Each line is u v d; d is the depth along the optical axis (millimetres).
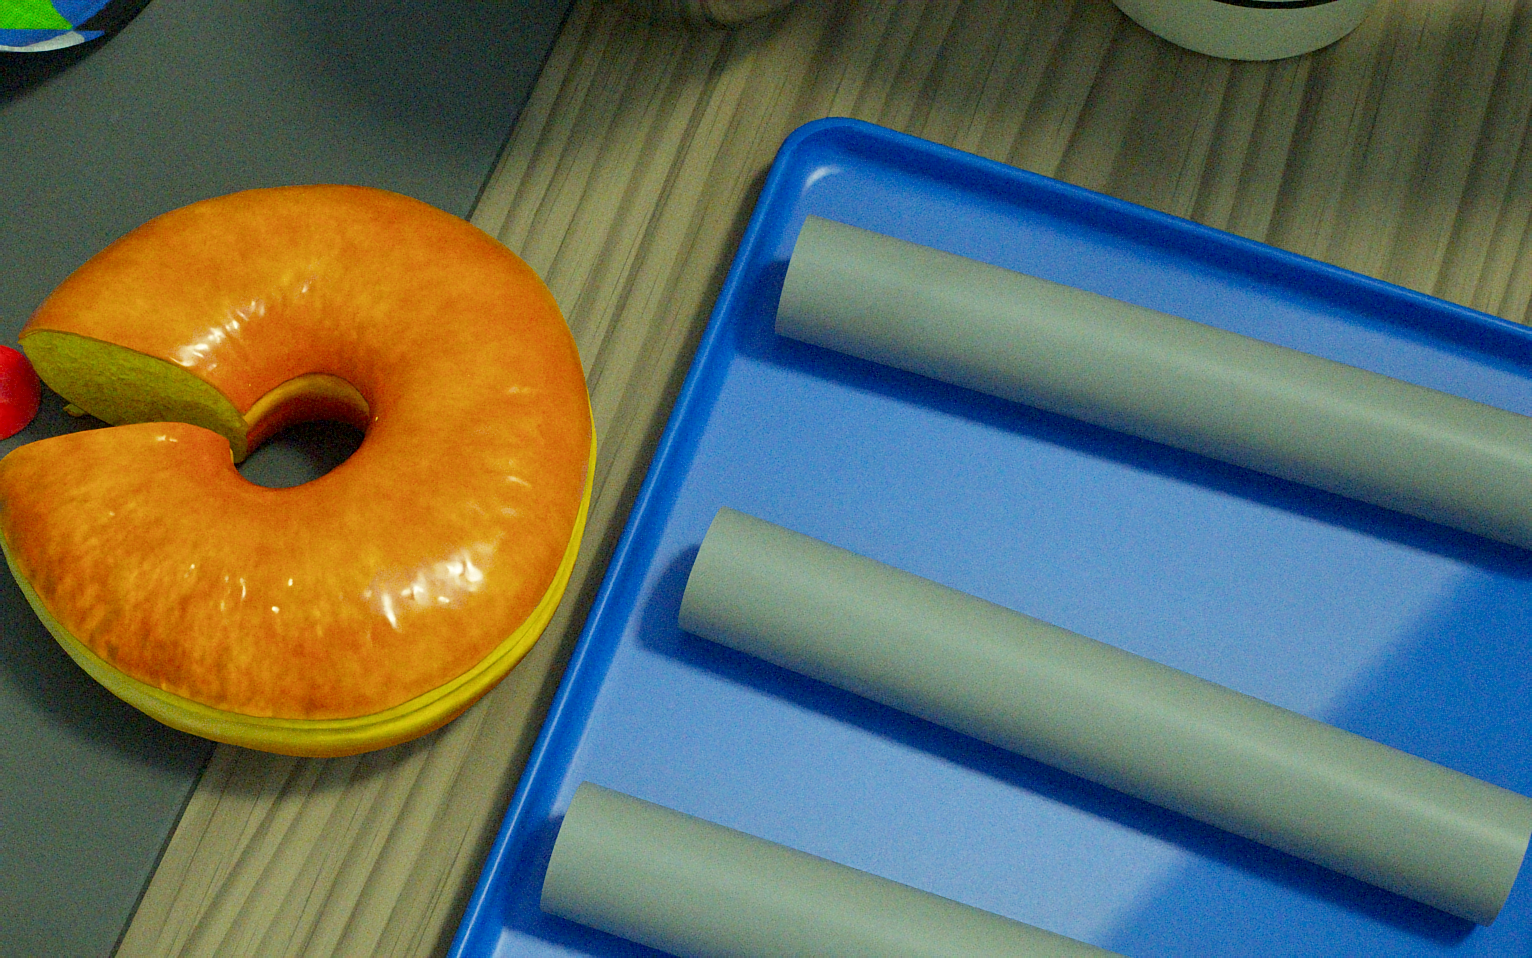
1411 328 544
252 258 522
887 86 579
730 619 509
